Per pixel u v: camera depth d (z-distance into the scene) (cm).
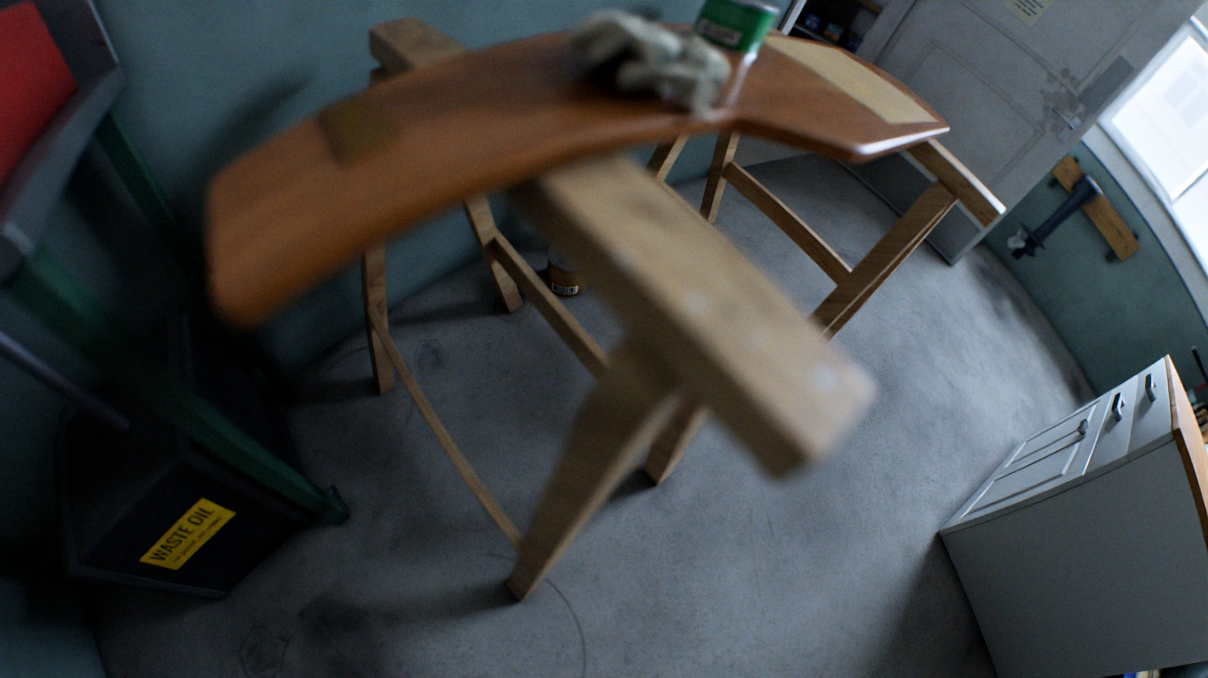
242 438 32.9
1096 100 88.1
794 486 103.9
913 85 143.1
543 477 85.2
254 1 14.4
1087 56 78.4
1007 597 93.6
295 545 57.9
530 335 97.7
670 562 86.5
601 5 58.2
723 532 93.1
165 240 22.8
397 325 86.3
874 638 92.7
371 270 53.8
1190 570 44.5
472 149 18.7
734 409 22.4
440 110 19.5
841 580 97.0
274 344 60.7
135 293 23.2
